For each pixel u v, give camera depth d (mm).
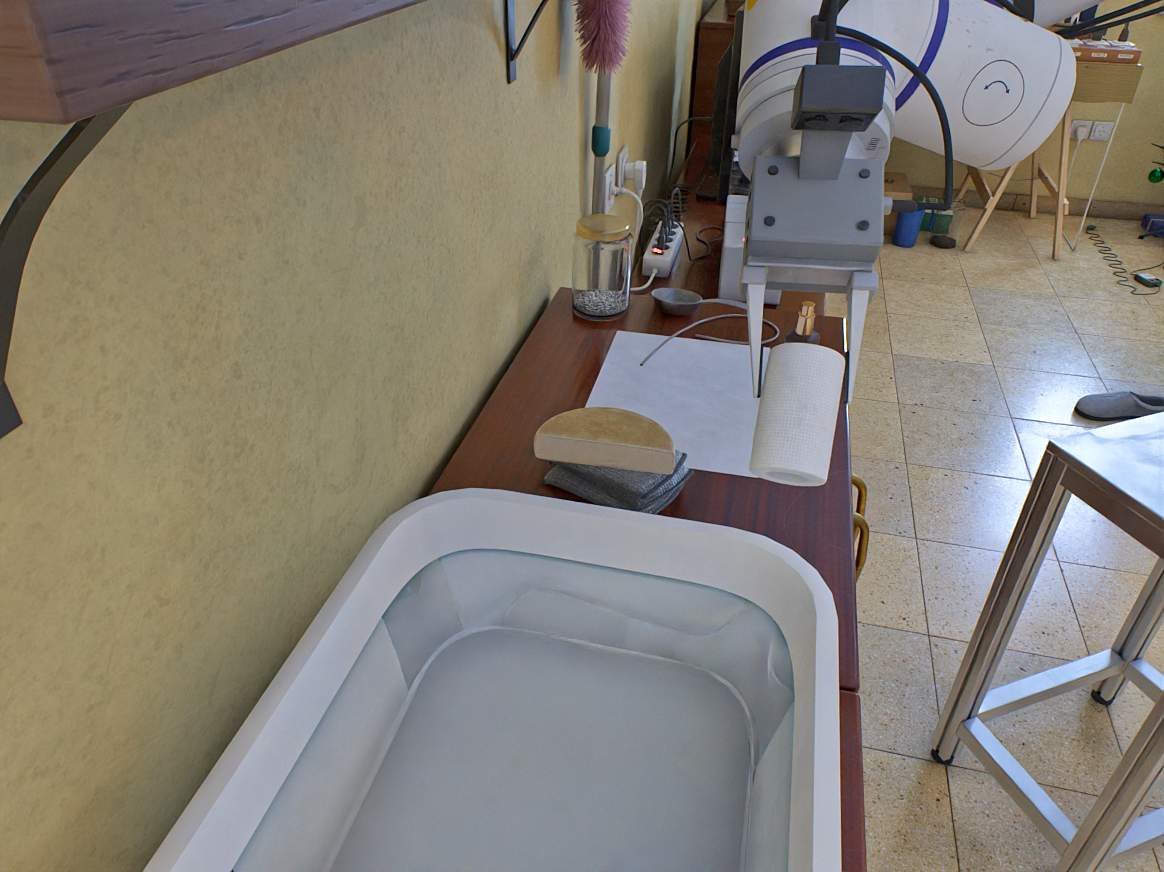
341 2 213
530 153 1104
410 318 802
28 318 384
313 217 609
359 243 682
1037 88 573
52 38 132
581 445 819
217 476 541
